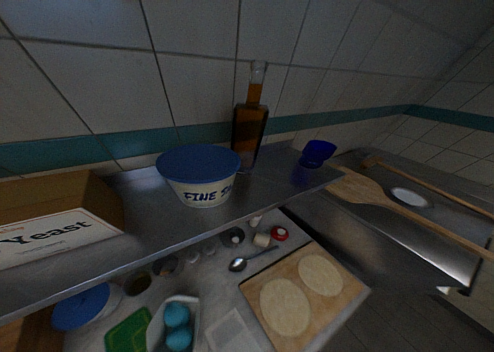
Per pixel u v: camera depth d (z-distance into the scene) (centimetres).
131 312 52.2
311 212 76.3
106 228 24.0
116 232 26.0
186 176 24.2
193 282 60.5
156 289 57.8
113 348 45.4
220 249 71.9
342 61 42.3
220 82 31.5
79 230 21.8
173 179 23.7
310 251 72.5
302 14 28.9
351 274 67.0
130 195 34.8
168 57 24.8
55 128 25.0
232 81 32.5
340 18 32.9
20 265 22.3
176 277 61.5
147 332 41.0
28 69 19.4
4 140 23.3
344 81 49.0
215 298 56.9
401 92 74.4
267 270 64.5
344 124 72.3
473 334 112.9
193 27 23.4
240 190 38.8
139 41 22.0
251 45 28.9
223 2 22.9
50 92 21.8
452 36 57.8
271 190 39.7
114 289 52.3
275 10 26.5
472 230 55.4
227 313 53.7
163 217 30.7
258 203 35.6
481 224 58.1
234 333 49.8
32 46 18.3
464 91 77.8
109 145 30.9
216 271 64.2
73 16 18.0
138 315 51.5
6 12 16.0
